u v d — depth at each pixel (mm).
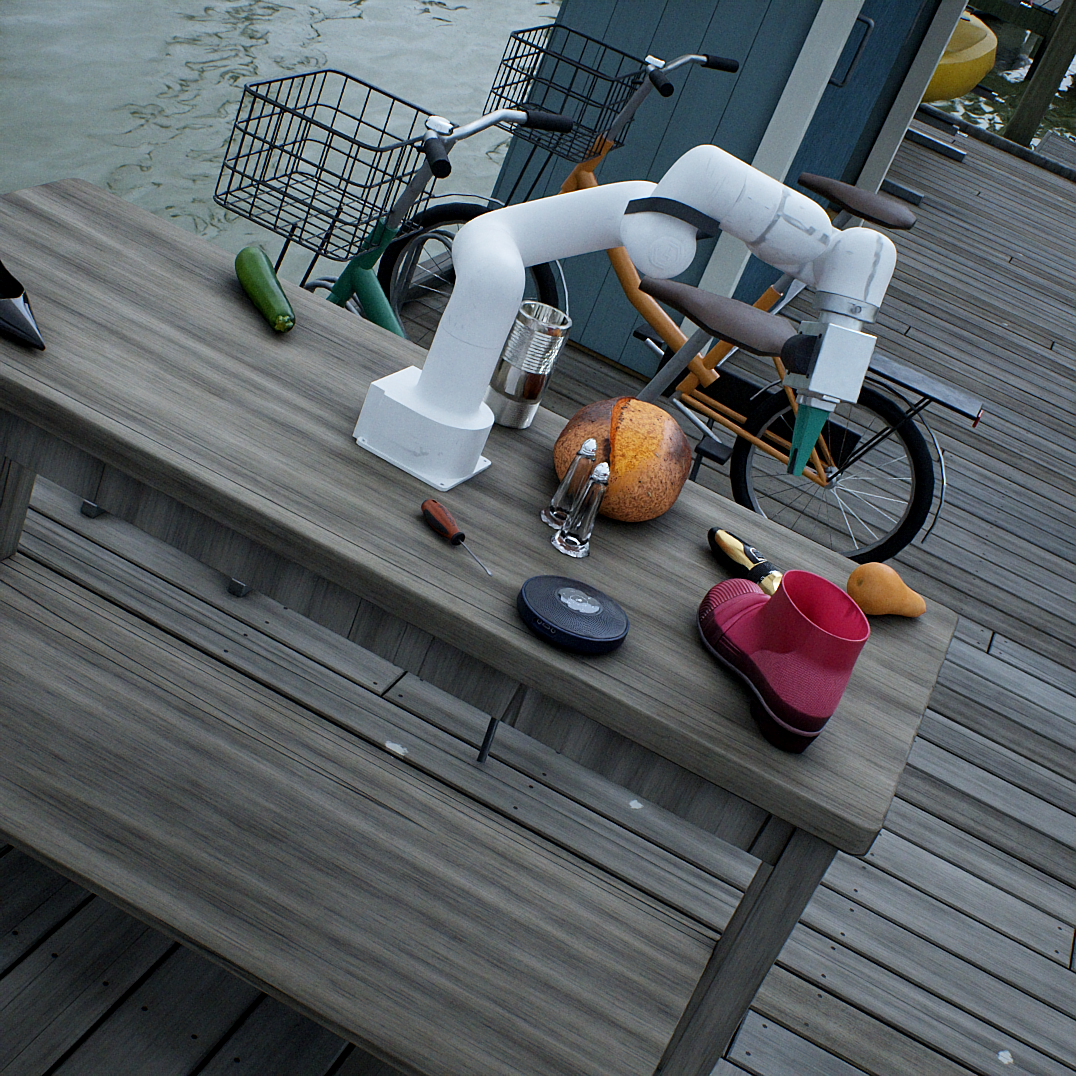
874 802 1815
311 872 2377
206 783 2462
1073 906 3455
